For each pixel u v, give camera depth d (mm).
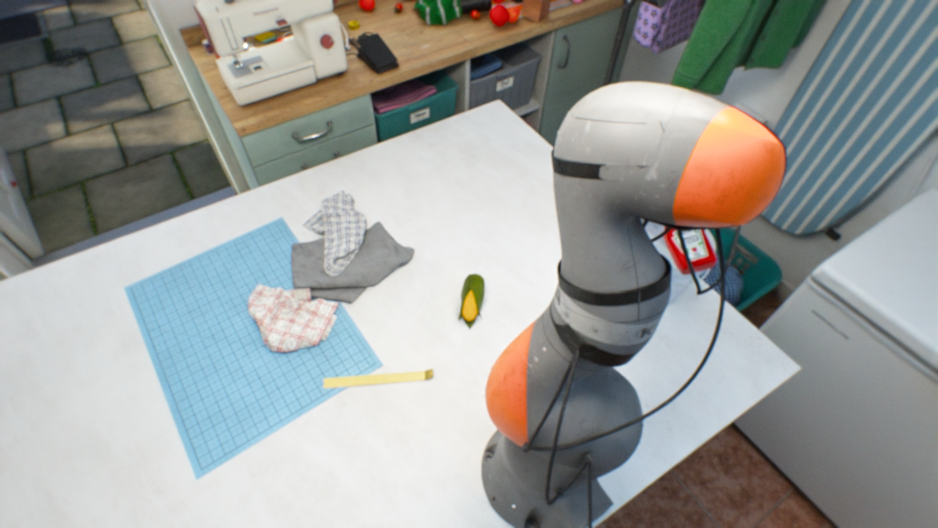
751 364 1221
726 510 1717
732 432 1883
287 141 1695
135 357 1216
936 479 1298
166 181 2691
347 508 1014
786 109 1802
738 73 1980
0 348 1228
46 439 1094
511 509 969
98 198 2608
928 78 1430
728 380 1194
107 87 3222
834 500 1615
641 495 1743
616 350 609
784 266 2174
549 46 2112
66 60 3407
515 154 1695
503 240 1458
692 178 464
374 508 1014
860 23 1508
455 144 1725
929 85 1435
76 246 2401
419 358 1222
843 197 1767
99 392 1161
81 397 1153
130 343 1239
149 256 1409
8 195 2415
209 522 996
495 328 1276
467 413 1138
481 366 1210
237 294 1329
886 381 1297
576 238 568
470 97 2099
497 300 1329
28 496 1023
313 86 1685
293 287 1325
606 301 574
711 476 1785
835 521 1650
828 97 1669
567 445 694
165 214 2535
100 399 1150
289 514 1006
